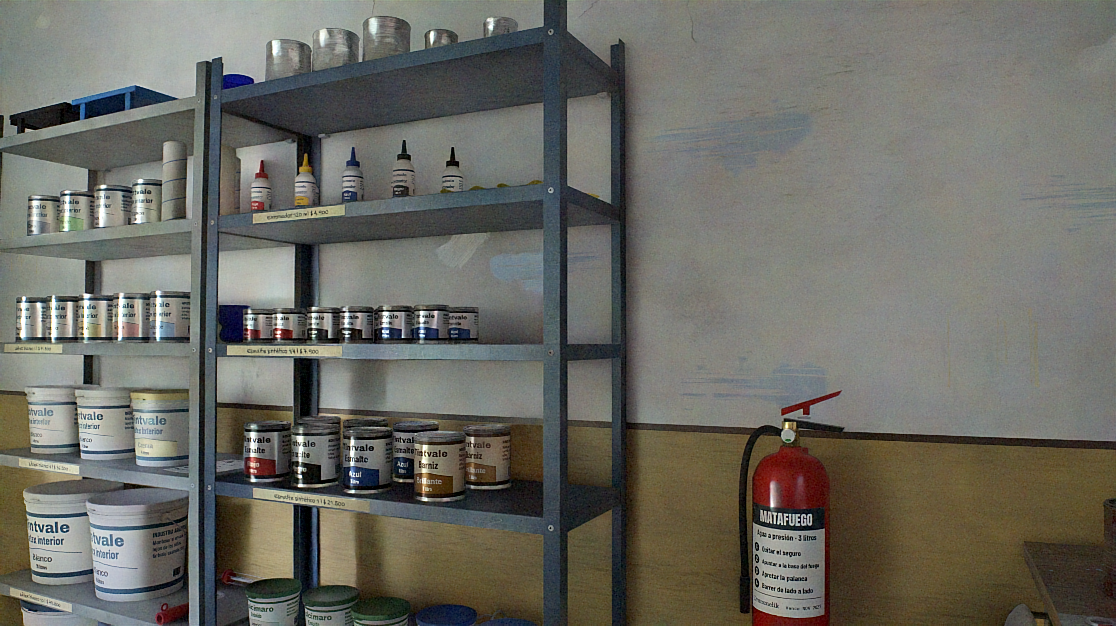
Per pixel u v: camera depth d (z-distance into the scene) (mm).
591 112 1821
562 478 1449
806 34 1618
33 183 2740
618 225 1774
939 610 1478
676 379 1715
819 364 1589
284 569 2177
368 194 2089
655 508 1726
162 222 1922
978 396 1463
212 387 1825
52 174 2692
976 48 1480
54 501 2175
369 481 1685
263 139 2189
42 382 2680
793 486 1440
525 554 1858
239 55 2314
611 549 1767
